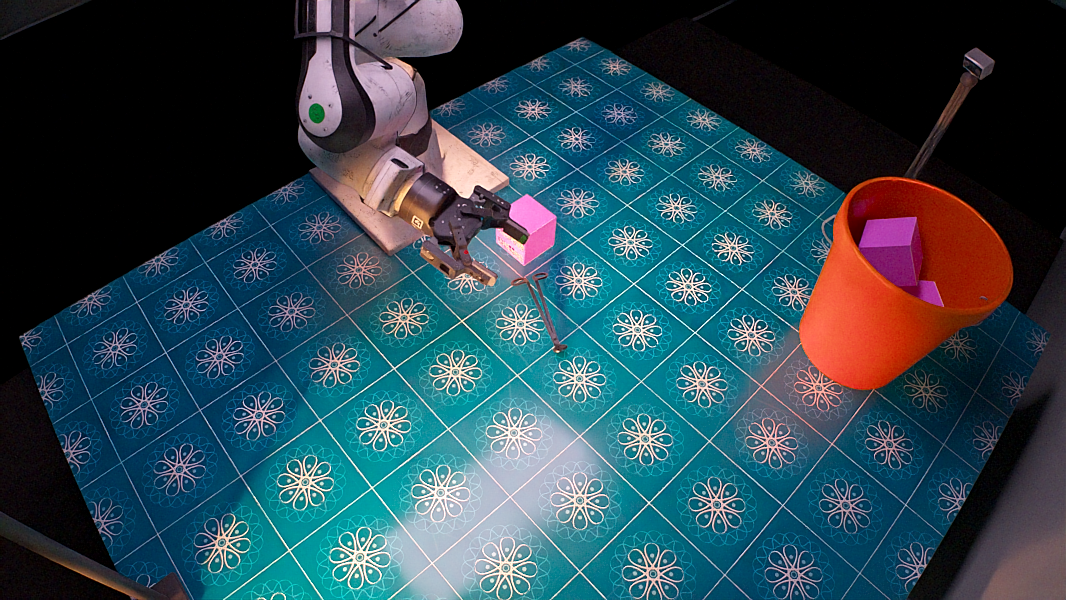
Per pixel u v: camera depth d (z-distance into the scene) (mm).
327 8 676
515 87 1476
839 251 842
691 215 1223
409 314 1063
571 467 901
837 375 974
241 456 897
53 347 1001
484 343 1031
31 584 1419
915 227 891
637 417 953
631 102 1450
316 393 966
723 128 1399
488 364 1006
